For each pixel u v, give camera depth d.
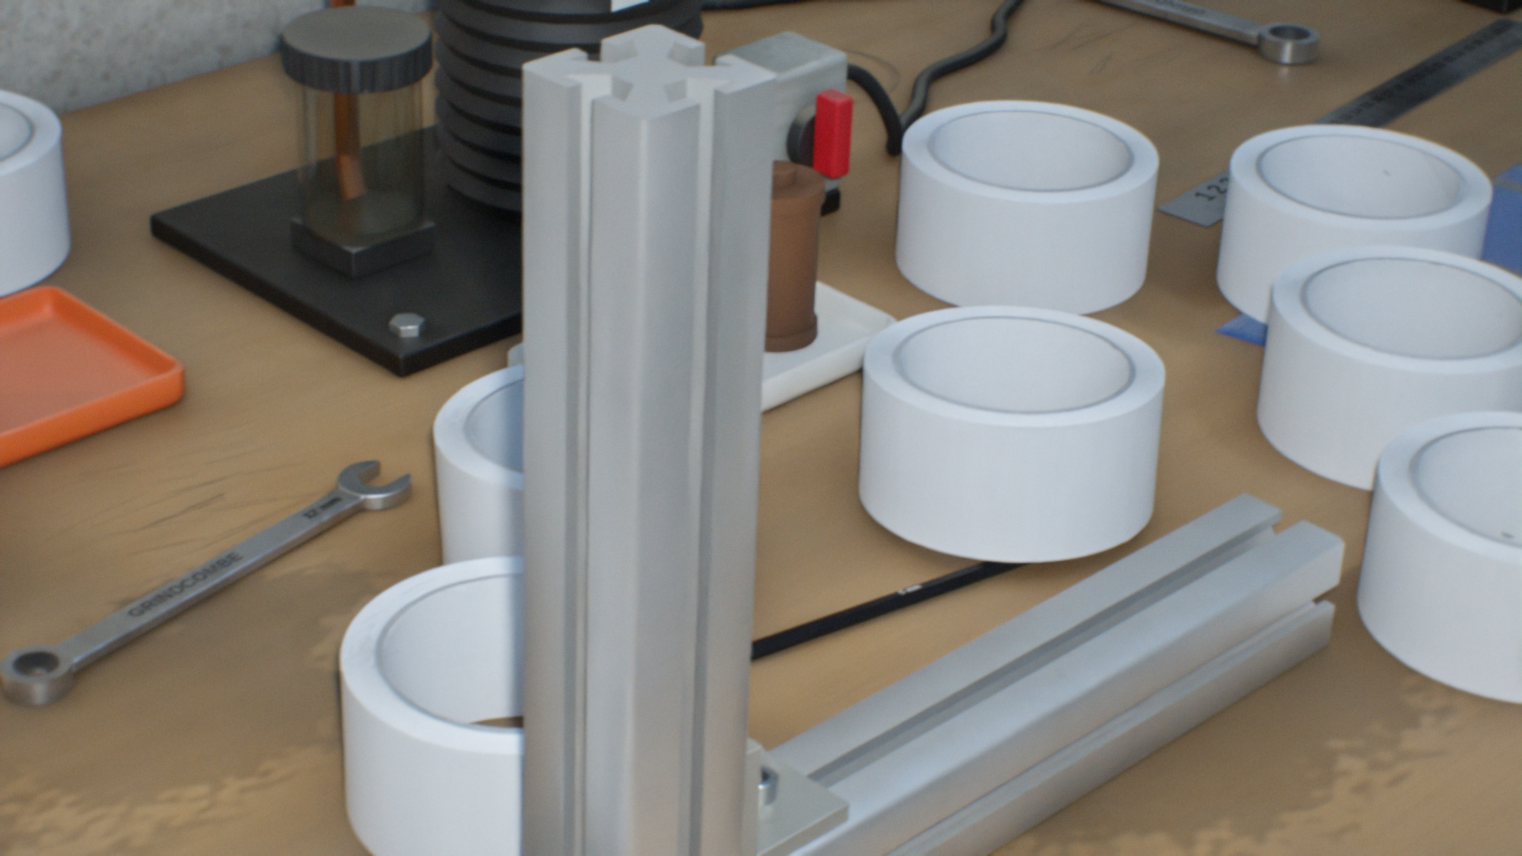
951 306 1.112
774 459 1.001
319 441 0.999
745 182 0.624
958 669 0.817
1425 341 1.061
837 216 1.181
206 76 1.286
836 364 1.046
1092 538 0.937
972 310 0.999
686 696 0.693
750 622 0.685
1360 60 1.359
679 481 0.646
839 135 1.134
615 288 0.619
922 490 0.935
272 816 0.810
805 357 1.063
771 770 0.749
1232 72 1.339
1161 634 0.837
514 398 0.939
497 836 0.770
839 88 1.155
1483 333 1.044
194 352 1.053
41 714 0.849
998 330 0.995
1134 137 1.141
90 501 0.957
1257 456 1.016
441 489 0.905
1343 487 0.999
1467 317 1.047
